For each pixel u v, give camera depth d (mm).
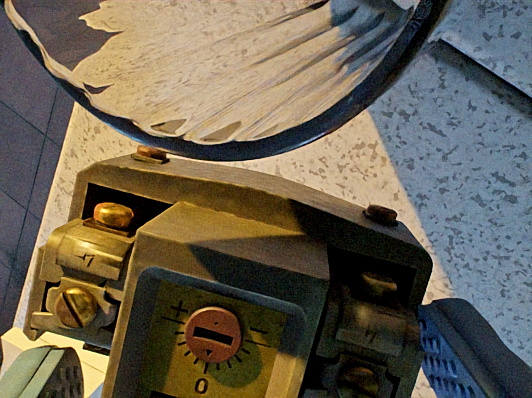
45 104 1513
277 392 98
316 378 125
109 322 113
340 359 110
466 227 169
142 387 102
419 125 162
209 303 99
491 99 151
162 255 95
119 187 124
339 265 149
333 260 149
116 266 111
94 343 116
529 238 162
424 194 170
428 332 116
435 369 112
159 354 101
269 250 102
